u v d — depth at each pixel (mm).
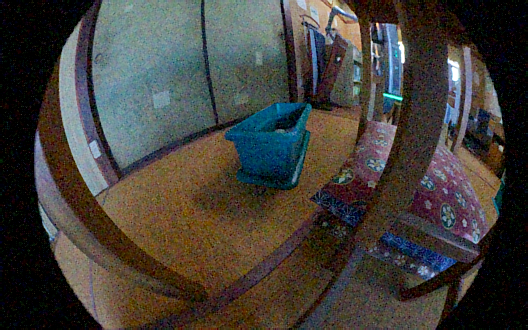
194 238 266
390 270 139
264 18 767
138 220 287
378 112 547
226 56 759
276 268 209
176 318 89
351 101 1341
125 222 267
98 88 249
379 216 86
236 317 121
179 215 325
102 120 347
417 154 50
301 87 1364
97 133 317
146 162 653
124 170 545
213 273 196
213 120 931
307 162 503
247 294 164
